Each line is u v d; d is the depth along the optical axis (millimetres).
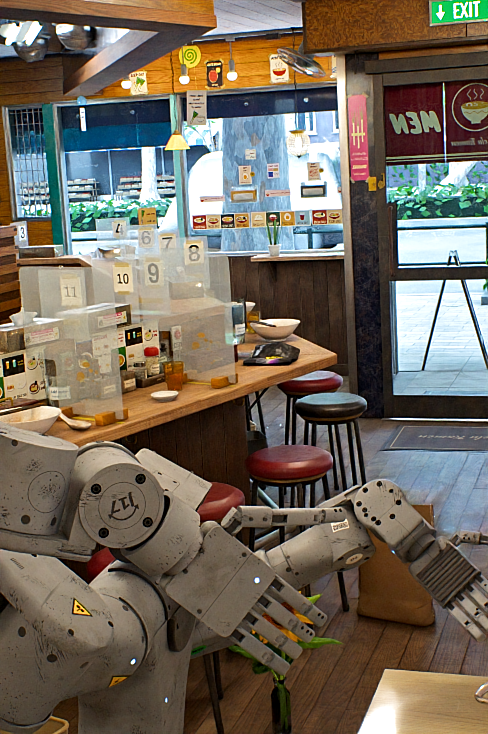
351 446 5147
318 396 5064
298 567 1837
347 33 6557
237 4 6636
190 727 3462
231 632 1093
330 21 6573
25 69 9026
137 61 6118
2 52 8605
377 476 5997
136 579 1315
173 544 1042
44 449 992
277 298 8754
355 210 7085
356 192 7062
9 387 3588
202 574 1077
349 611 4264
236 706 3577
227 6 6699
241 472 4543
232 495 3659
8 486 990
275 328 4709
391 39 6490
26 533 1000
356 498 1833
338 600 4374
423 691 1962
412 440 6665
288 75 8414
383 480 1830
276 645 1131
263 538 4427
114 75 7005
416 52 6803
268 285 8757
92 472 1017
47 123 9046
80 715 1377
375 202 7039
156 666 1312
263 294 8782
